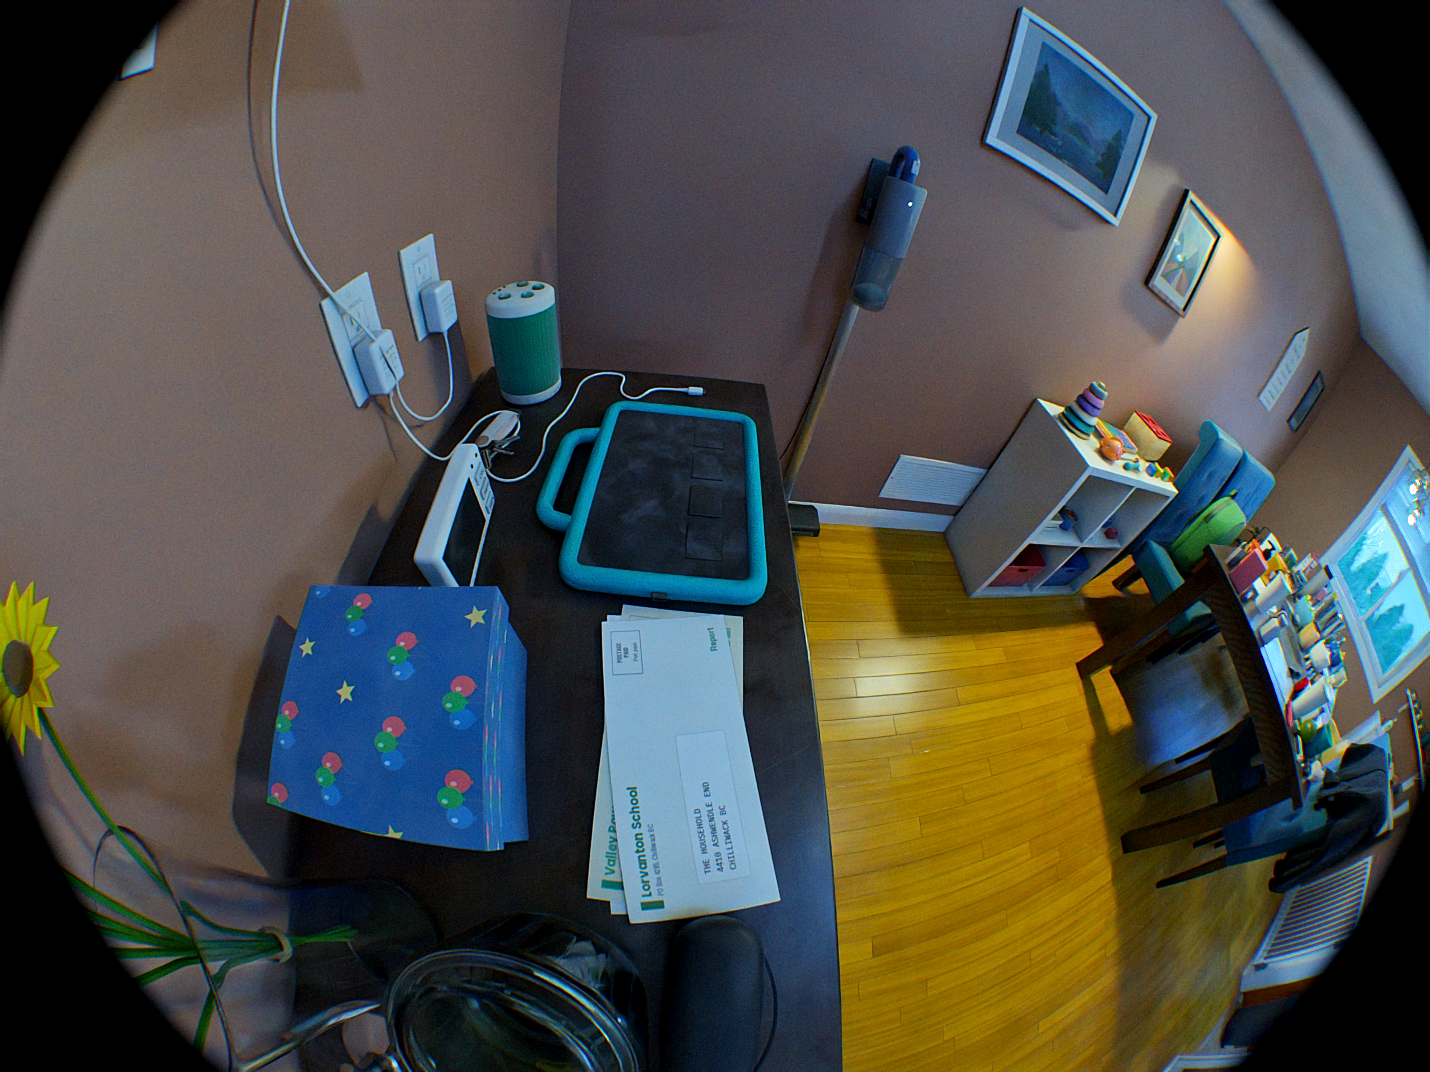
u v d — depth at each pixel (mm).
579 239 795
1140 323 858
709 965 160
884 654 1239
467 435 465
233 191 86
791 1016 153
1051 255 770
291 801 120
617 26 428
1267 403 931
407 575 336
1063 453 1007
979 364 1054
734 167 693
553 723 284
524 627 330
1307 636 485
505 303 411
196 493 126
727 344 1029
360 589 220
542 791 248
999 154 601
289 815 165
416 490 402
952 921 689
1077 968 482
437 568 274
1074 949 538
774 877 229
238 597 166
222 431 145
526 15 286
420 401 419
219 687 133
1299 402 858
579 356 1031
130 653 61
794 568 415
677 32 452
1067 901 669
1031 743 1058
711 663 336
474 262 472
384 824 137
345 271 236
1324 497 859
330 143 148
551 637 329
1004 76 438
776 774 284
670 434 494
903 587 1422
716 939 174
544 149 569
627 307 938
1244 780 466
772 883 225
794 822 260
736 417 529
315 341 226
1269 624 494
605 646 330
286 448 215
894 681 1180
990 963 577
